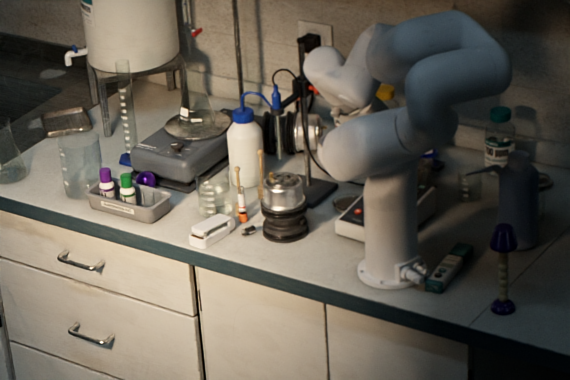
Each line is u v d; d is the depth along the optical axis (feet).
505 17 10.539
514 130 10.670
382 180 9.522
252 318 10.562
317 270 10.080
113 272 11.248
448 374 9.692
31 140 12.239
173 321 11.083
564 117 10.607
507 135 10.906
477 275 9.775
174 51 11.963
